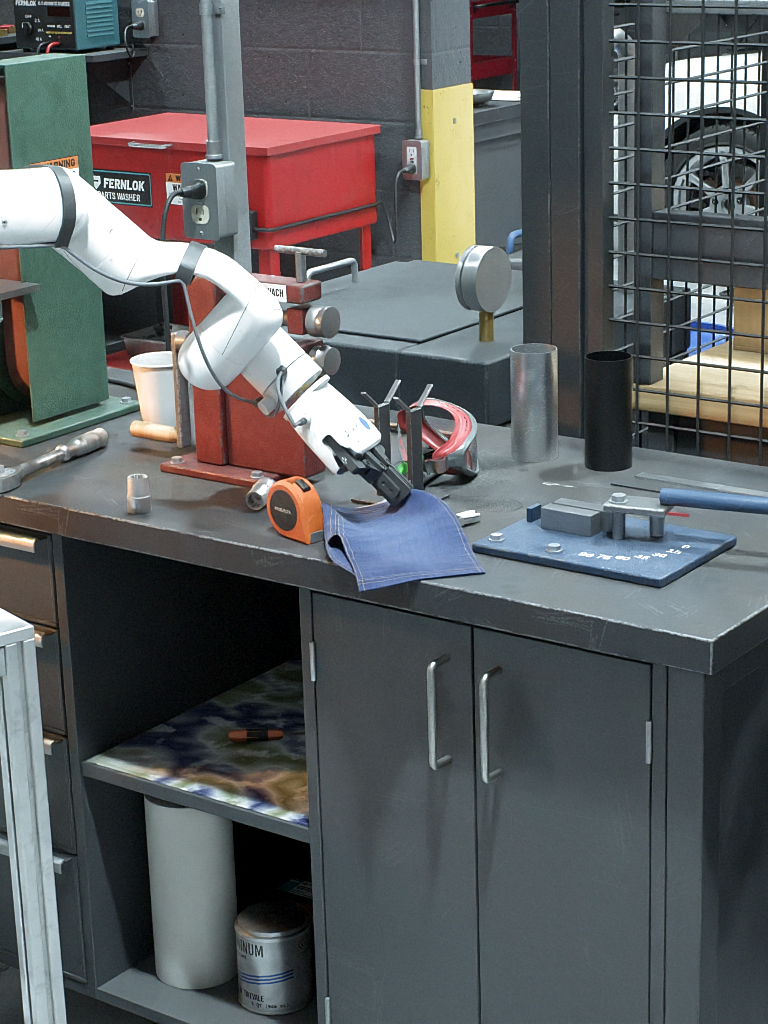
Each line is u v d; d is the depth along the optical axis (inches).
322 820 107.08
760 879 103.95
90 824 118.36
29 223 96.10
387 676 102.10
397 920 105.80
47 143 121.09
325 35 254.39
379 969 107.40
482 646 98.23
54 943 105.93
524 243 125.55
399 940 106.07
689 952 95.71
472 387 131.89
